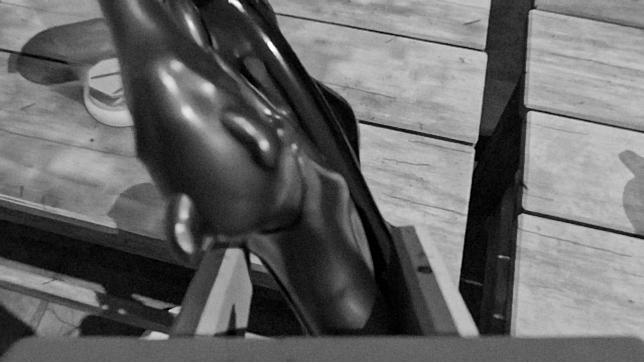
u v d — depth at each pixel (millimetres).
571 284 401
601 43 534
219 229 69
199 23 134
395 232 133
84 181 415
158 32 67
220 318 97
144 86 64
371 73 472
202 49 70
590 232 424
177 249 66
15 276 823
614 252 415
